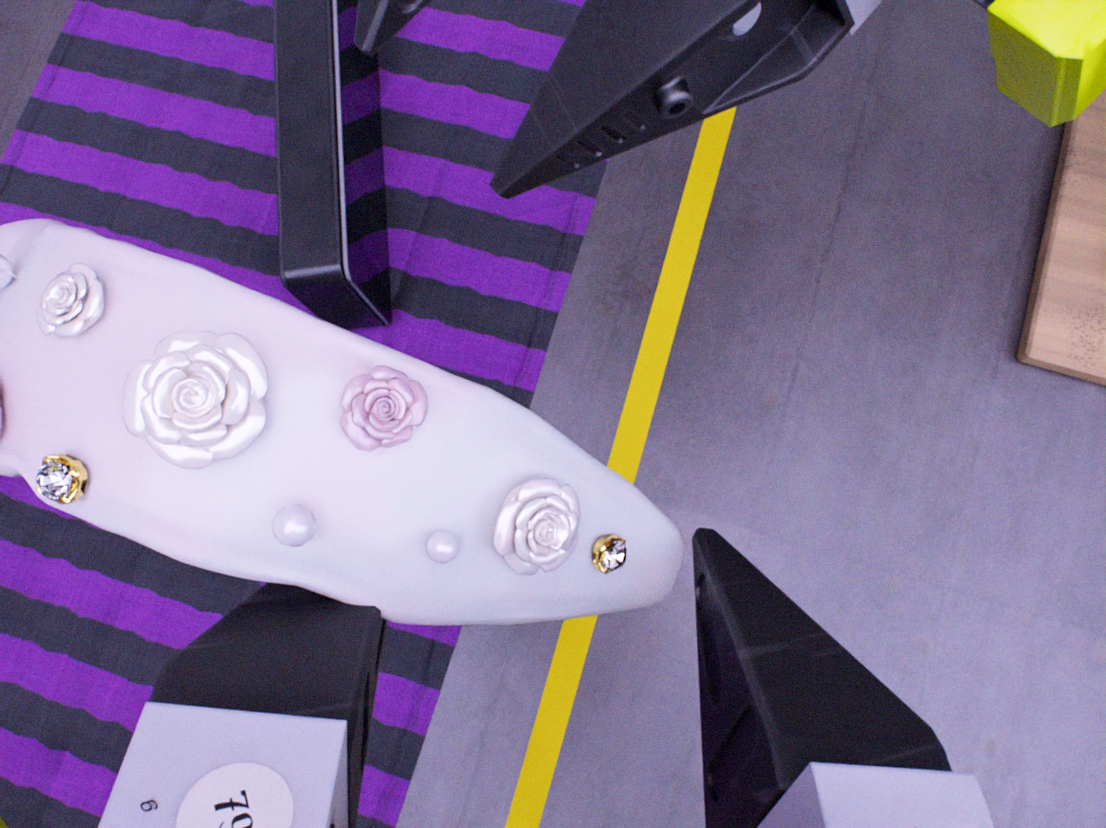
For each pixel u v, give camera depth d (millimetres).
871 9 143
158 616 343
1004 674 317
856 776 102
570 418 347
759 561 331
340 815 102
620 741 323
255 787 88
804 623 139
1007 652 319
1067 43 109
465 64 378
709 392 345
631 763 321
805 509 334
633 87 127
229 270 368
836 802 99
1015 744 313
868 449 336
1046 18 110
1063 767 310
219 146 380
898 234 352
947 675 319
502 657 331
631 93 128
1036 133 356
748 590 146
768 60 139
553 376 351
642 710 324
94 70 392
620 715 324
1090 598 320
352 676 112
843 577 328
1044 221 348
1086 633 318
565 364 351
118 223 377
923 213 353
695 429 343
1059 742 312
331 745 93
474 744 326
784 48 139
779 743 113
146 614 343
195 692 105
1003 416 335
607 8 127
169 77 388
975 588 324
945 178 355
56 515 353
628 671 327
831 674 128
